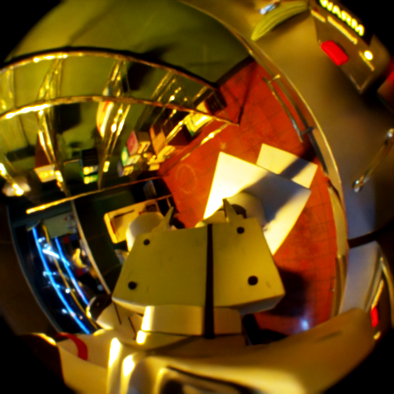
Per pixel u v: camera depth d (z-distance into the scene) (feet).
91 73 1.495
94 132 3.161
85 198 5.437
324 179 2.409
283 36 0.415
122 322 0.806
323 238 2.591
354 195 0.462
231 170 1.612
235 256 0.276
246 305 0.184
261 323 4.455
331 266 2.420
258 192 1.447
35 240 4.682
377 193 0.344
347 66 0.185
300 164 2.716
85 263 14.523
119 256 5.659
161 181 6.776
